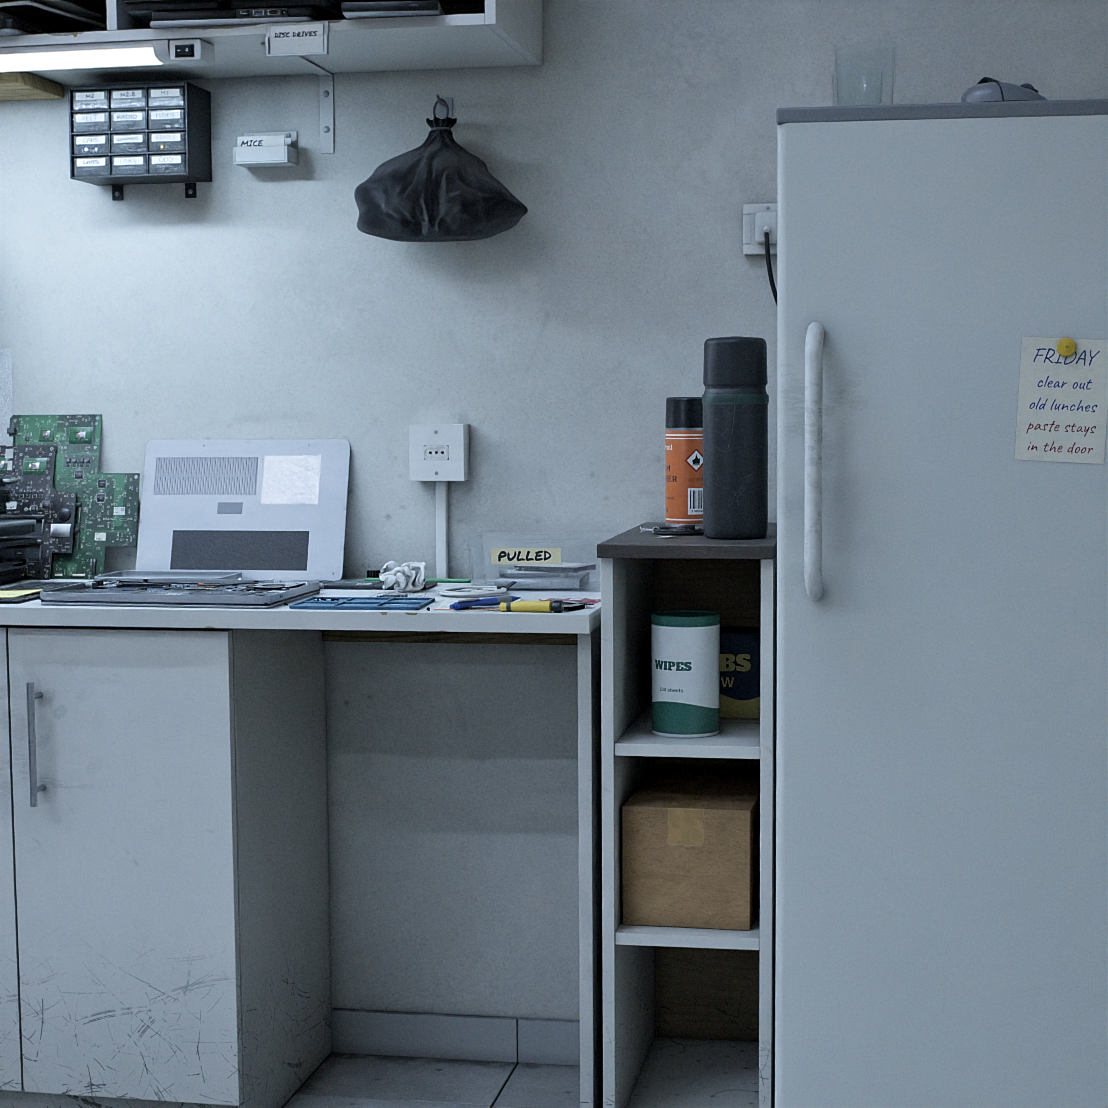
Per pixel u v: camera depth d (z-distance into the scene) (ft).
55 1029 9.048
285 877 9.546
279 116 9.999
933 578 7.570
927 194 7.459
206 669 8.777
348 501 10.096
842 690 7.666
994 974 7.649
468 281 9.896
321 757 10.115
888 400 7.546
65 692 8.905
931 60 9.415
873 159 7.484
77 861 8.961
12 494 10.287
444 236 9.512
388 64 9.681
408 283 9.951
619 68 9.679
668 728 8.628
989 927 7.638
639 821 8.628
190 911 8.883
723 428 8.514
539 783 10.038
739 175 9.618
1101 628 7.474
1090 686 7.498
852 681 7.656
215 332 10.149
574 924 10.065
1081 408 7.421
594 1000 8.696
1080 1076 7.622
